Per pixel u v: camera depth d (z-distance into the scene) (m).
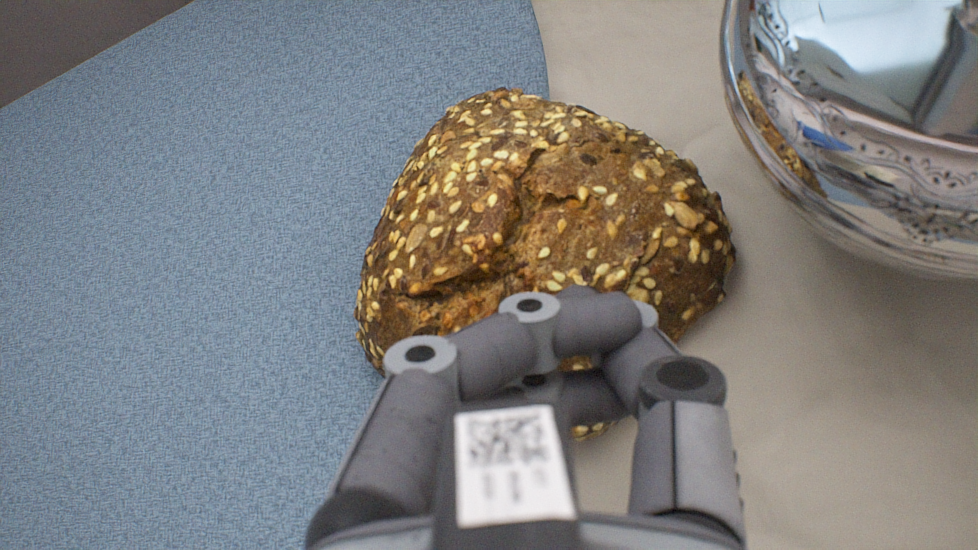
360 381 0.254
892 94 0.151
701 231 0.214
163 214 0.298
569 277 0.207
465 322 0.210
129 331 0.286
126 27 0.490
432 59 0.284
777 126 0.164
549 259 0.206
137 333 0.285
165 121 0.313
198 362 0.274
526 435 0.080
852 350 0.214
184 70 0.318
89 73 0.334
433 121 0.276
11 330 0.303
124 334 0.286
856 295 0.218
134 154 0.312
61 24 0.483
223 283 0.281
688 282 0.215
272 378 0.263
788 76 0.160
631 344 0.162
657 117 0.251
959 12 0.152
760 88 0.166
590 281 0.206
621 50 0.262
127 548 0.259
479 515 0.070
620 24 0.266
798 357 0.217
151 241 0.296
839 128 0.154
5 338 0.303
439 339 0.152
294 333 0.266
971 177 0.143
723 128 0.244
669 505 0.117
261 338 0.269
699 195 0.217
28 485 0.279
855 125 0.152
